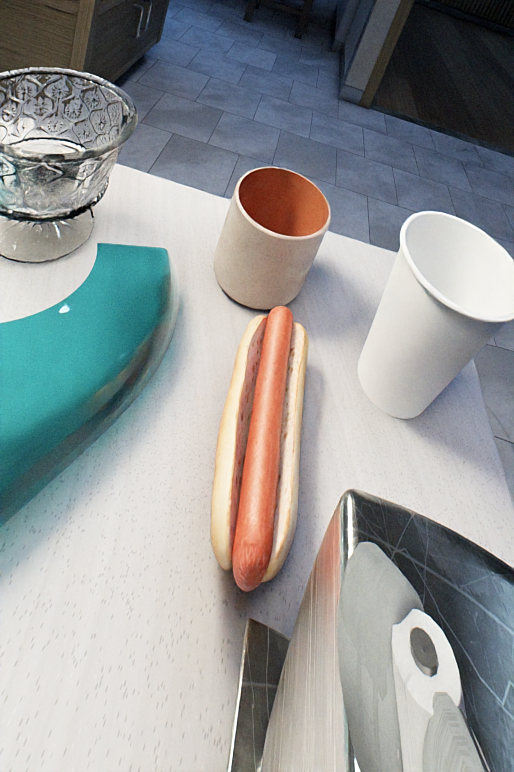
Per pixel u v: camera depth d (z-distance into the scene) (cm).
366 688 14.0
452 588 18.5
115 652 22.8
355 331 38.6
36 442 25.9
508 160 294.2
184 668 23.0
